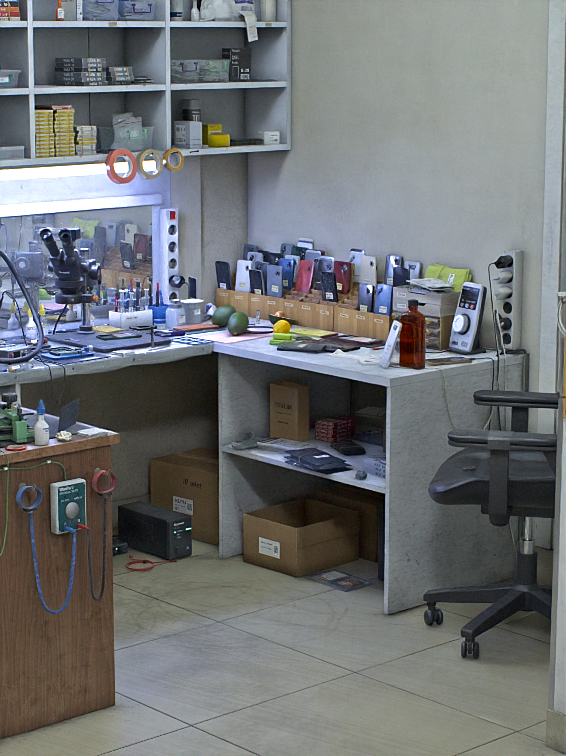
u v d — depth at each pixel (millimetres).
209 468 6444
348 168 6426
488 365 5799
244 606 5743
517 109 5819
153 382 6667
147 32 6245
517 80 5803
